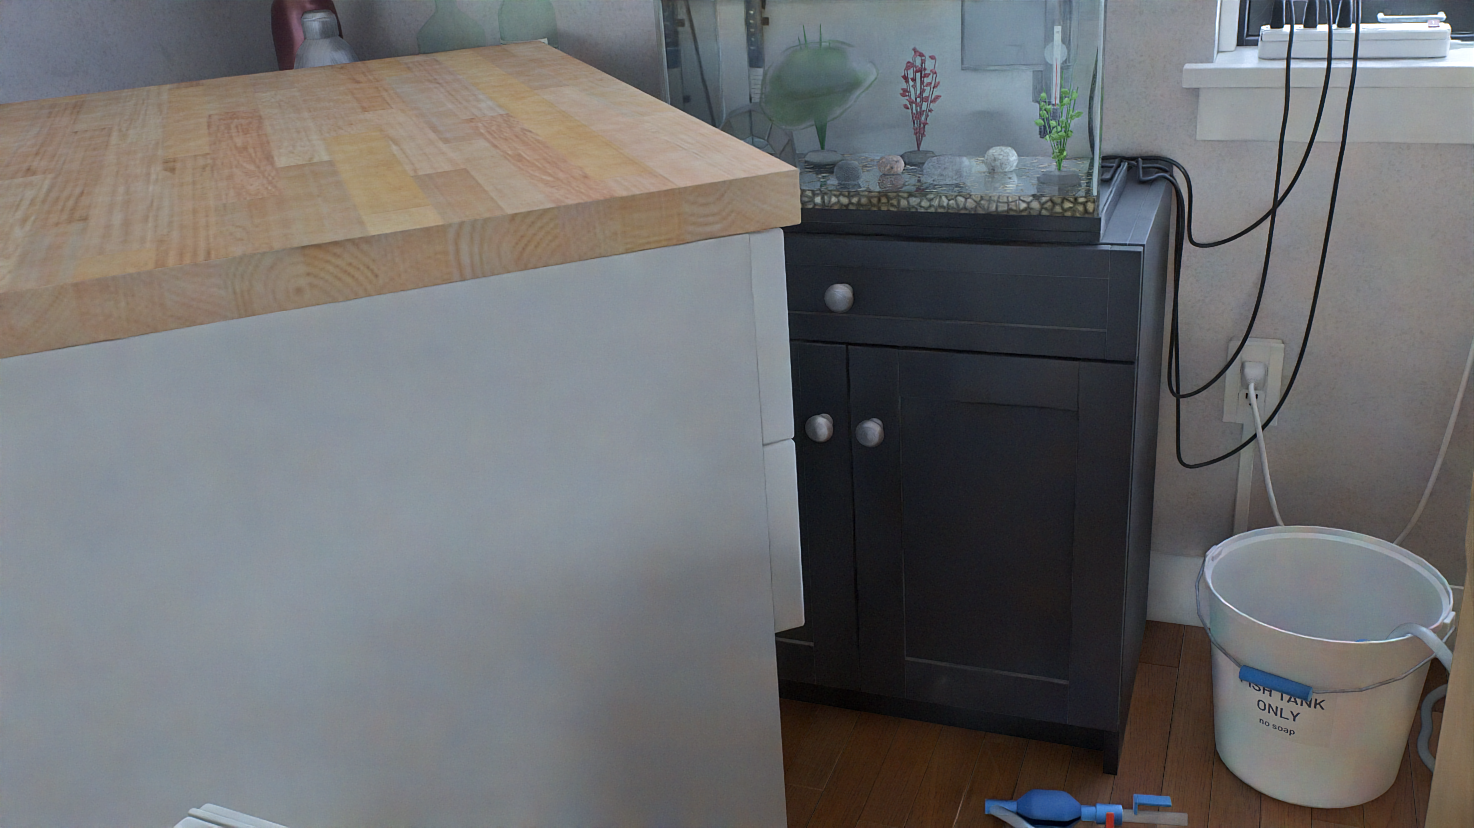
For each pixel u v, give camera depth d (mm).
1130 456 1541
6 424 789
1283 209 1776
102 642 854
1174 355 1902
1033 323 1529
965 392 1582
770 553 1007
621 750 1022
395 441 875
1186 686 1901
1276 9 1717
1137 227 1519
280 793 935
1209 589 1654
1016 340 1535
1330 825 1629
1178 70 1755
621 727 1015
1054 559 1635
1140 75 1774
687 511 970
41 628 838
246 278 808
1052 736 1802
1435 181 1699
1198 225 1822
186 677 882
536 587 948
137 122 1245
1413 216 1723
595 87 1251
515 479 914
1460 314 1749
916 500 1670
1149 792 1704
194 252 815
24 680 845
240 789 923
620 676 999
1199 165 1791
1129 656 1772
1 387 782
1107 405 1527
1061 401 1545
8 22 1684
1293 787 1650
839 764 1796
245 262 805
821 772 1783
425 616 926
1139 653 1967
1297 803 1660
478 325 868
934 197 1531
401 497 890
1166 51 1751
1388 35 1670
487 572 931
